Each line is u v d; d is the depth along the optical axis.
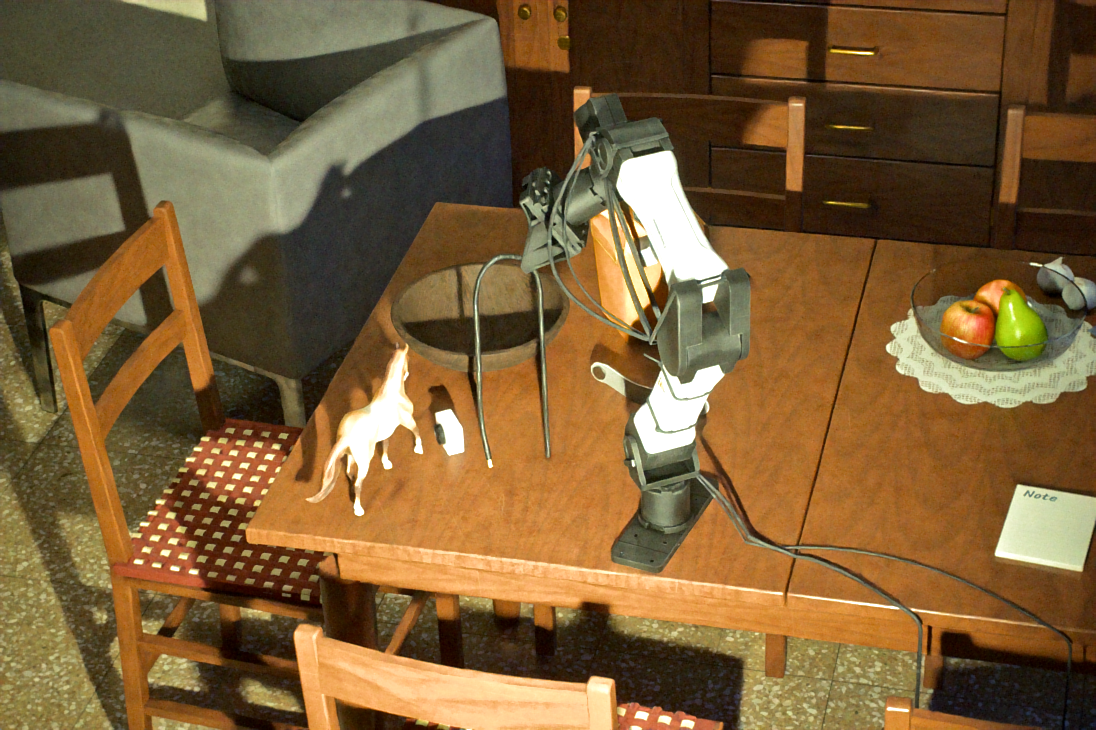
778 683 3.879
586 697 2.597
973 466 3.055
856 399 3.196
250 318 4.143
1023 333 3.205
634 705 3.153
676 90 4.679
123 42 5.224
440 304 3.382
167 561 3.466
